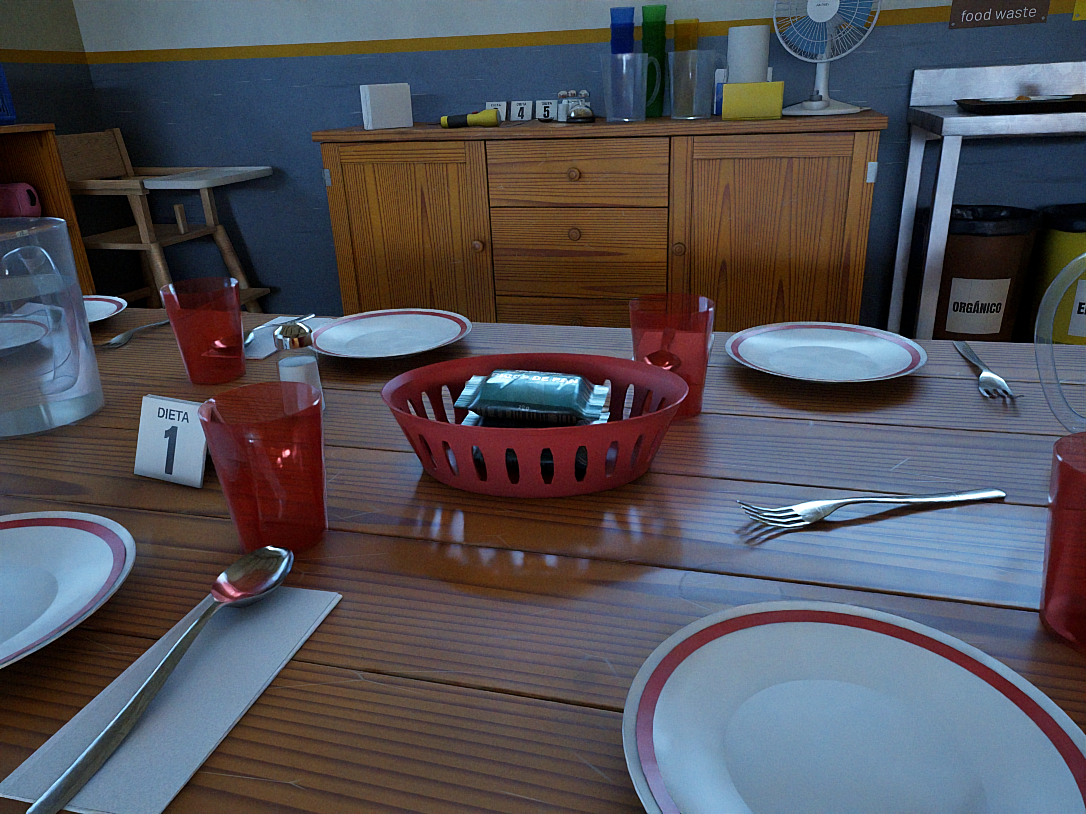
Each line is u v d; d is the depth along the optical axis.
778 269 2.231
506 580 0.489
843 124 2.037
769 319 2.286
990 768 0.340
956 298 2.262
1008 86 2.290
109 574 0.485
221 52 2.887
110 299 1.123
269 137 2.957
